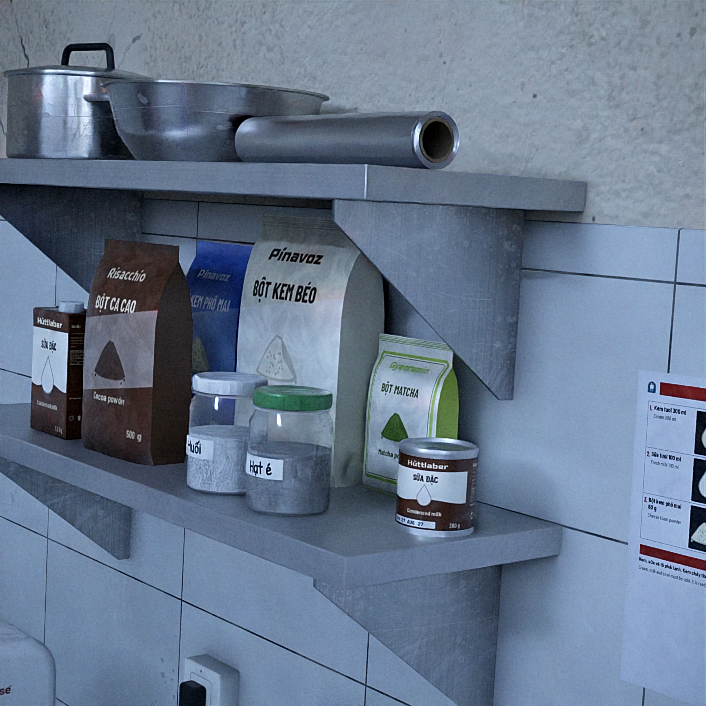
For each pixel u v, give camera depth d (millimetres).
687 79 1280
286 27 1749
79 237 1959
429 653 1420
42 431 1783
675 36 1290
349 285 1515
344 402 1530
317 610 1719
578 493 1388
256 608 1819
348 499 1477
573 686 1398
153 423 1597
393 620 1384
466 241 1389
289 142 1400
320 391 1406
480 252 1402
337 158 1348
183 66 1933
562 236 1397
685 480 1285
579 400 1384
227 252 1744
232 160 1539
